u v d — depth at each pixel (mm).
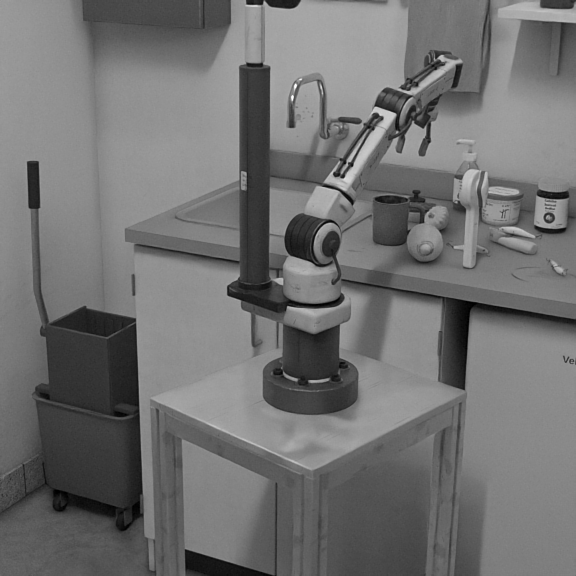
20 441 3239
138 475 3074
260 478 2664
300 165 3015
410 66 2764
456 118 2814
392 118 2047
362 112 2923
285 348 2045
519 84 2718
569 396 2273
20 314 3148
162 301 2641
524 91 2718
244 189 1990
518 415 2336
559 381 2274
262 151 1966
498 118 2766
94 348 2947
